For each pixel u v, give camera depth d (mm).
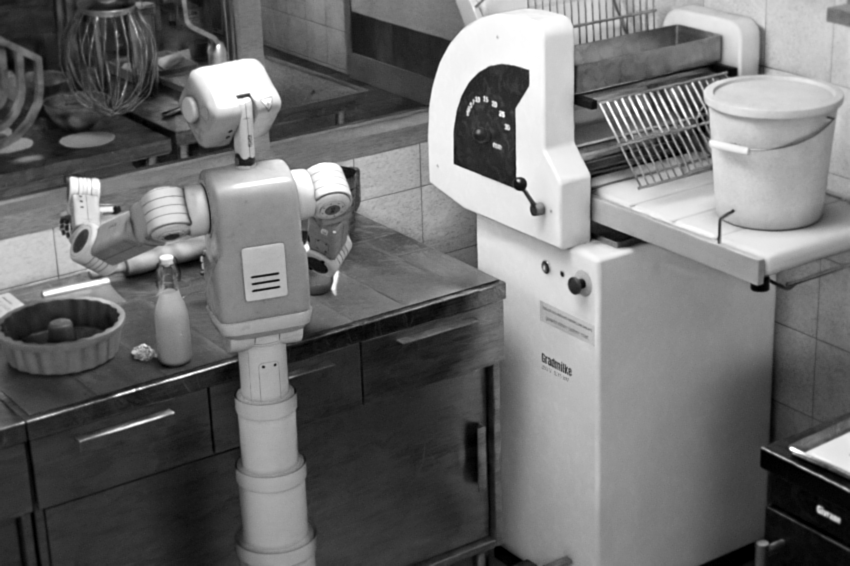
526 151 3685
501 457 4109
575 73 3630
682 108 3722
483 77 3749
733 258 3360
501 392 4043
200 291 3746
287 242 3126
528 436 3992
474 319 3747
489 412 3923
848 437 2958
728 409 3991
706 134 3963
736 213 3463
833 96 3425
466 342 3772
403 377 3697
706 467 4005
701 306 3838
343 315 3622
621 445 3818
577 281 3649
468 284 3765
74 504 3343
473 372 3868
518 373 3965
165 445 3397
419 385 3729
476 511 3996
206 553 3559
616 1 4085
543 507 4010
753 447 4082
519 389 3977
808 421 4028
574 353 3765
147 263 3881
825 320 3904
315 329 3556
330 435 3684
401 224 4430
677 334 3820
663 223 3515
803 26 3749
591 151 3775
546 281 3788
